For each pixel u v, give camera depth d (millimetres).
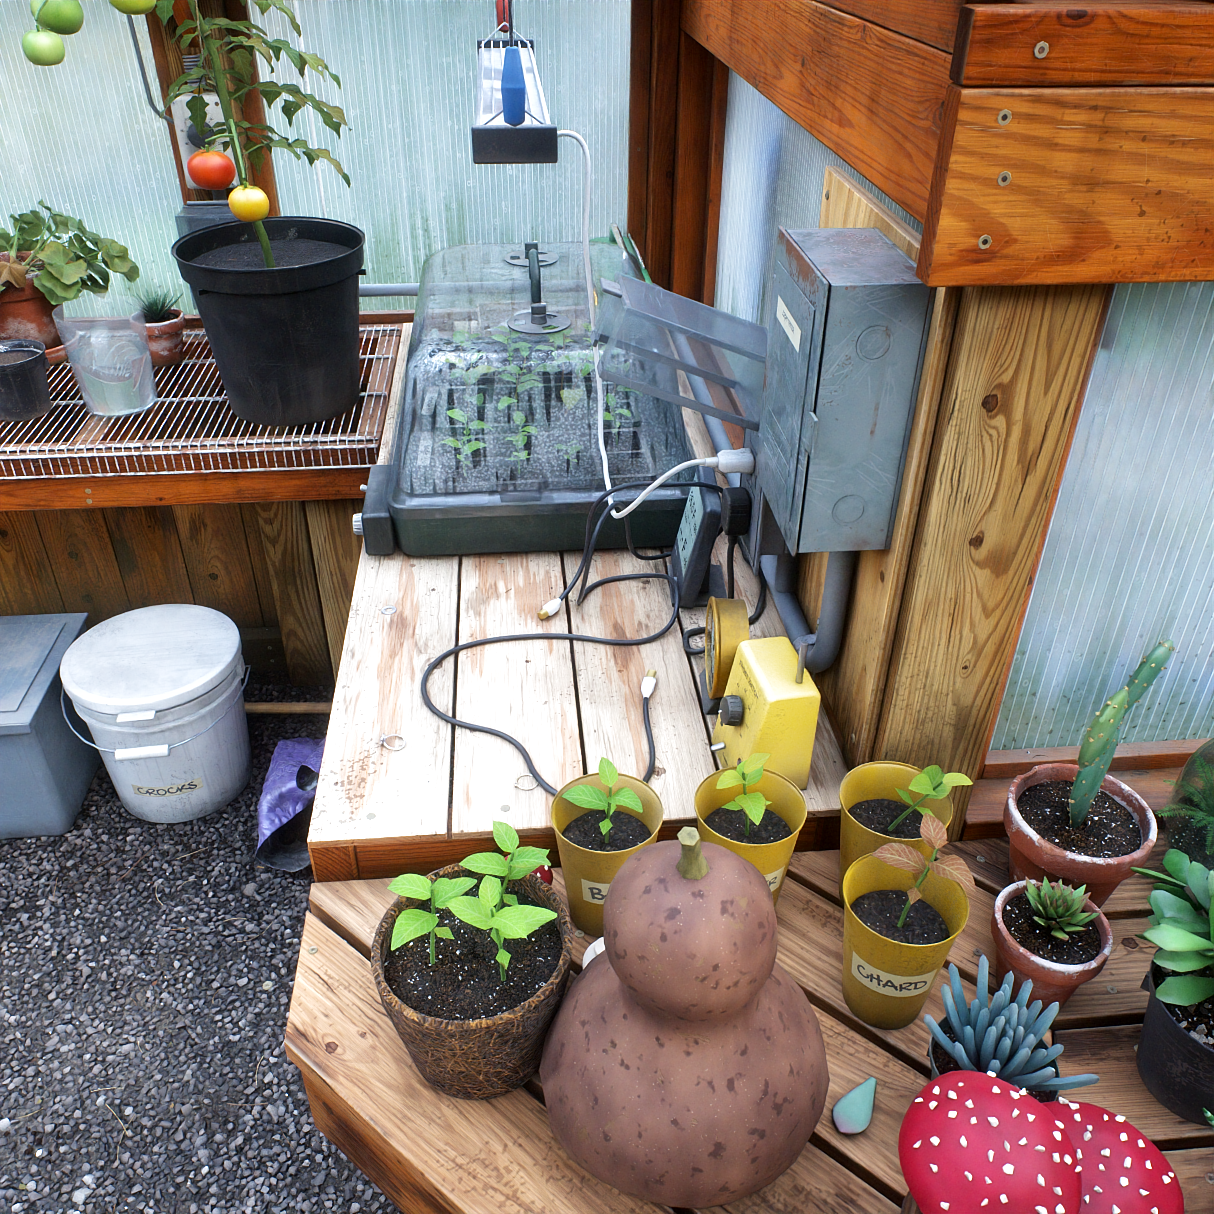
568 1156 715
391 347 1817
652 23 1728
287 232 1611
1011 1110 541
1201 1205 692
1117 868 804
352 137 1803
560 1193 695
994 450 738
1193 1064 706
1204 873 712
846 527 794
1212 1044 700
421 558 1258
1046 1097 681
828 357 718
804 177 1284
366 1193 1447
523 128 954
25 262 1689
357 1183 1459
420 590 1202
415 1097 748
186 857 1934
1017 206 621
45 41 1131
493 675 1076
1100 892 834
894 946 729
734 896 571
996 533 777
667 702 1044
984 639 830
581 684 1066
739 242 1654
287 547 2147
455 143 1823
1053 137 601
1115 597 907
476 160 965
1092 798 827
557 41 1752
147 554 2227
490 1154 716
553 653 1107
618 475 1258
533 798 934
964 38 576
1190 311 769
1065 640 928
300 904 1852
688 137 1751
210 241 1558
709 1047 610
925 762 898
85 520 2171
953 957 849
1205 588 910
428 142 1818
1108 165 613
